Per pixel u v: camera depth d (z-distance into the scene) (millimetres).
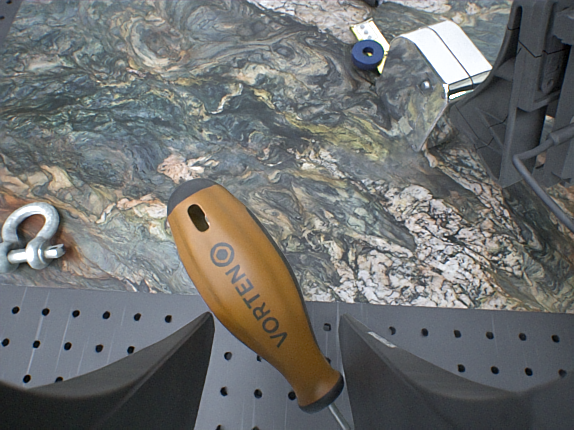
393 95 339
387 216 320
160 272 304
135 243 314
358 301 293
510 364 275
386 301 293
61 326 289
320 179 334
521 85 165
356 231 315
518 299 292
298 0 420
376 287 297
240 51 392
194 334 112
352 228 316
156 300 296
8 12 421
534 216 318
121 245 313
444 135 325
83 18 414
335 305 293
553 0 139
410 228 315
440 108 281
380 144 347
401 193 328
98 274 304
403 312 290
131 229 318
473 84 270
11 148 351
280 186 332
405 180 332
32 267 291
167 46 396
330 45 394
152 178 337
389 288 296
